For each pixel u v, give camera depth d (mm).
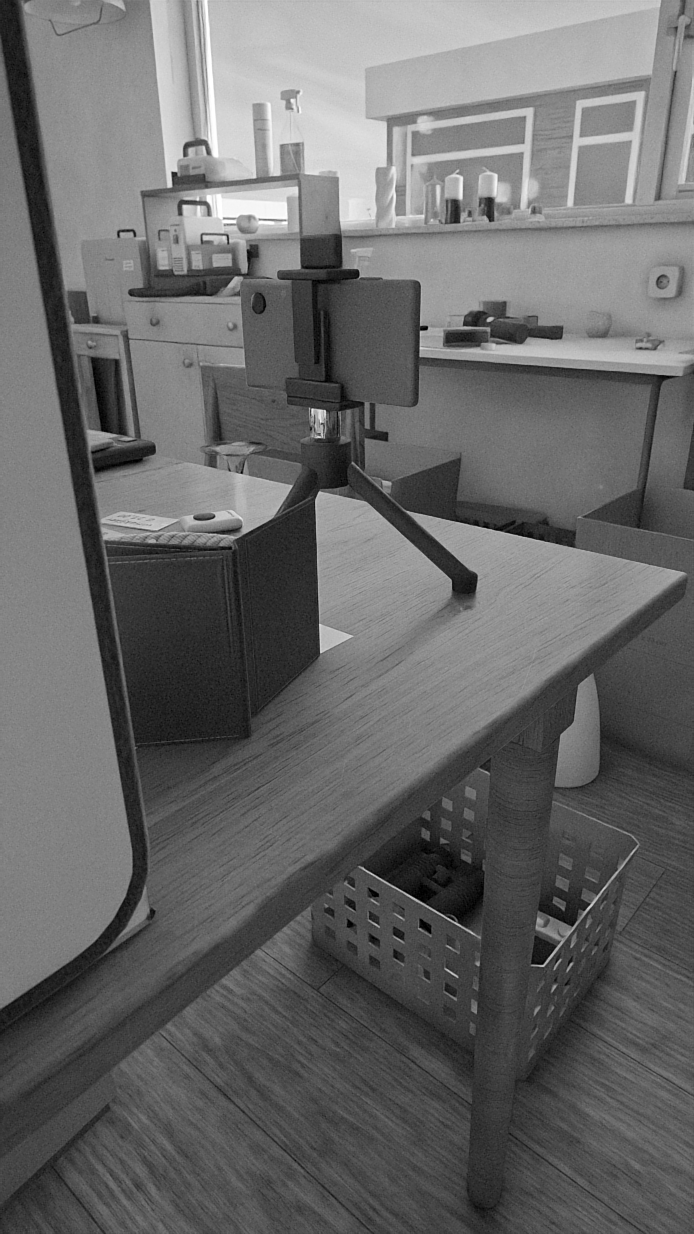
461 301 2710
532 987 948
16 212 188
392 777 365
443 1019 1077
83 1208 892
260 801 351
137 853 270
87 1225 876
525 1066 1011
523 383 2658
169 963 270
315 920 1208
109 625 235
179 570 356
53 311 198
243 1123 977
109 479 885
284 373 546
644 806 1528
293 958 1208
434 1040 1077
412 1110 989
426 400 2935
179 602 363
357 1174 921
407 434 3043
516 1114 982
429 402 2929
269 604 410
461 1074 1032
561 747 1555
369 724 407
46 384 205
